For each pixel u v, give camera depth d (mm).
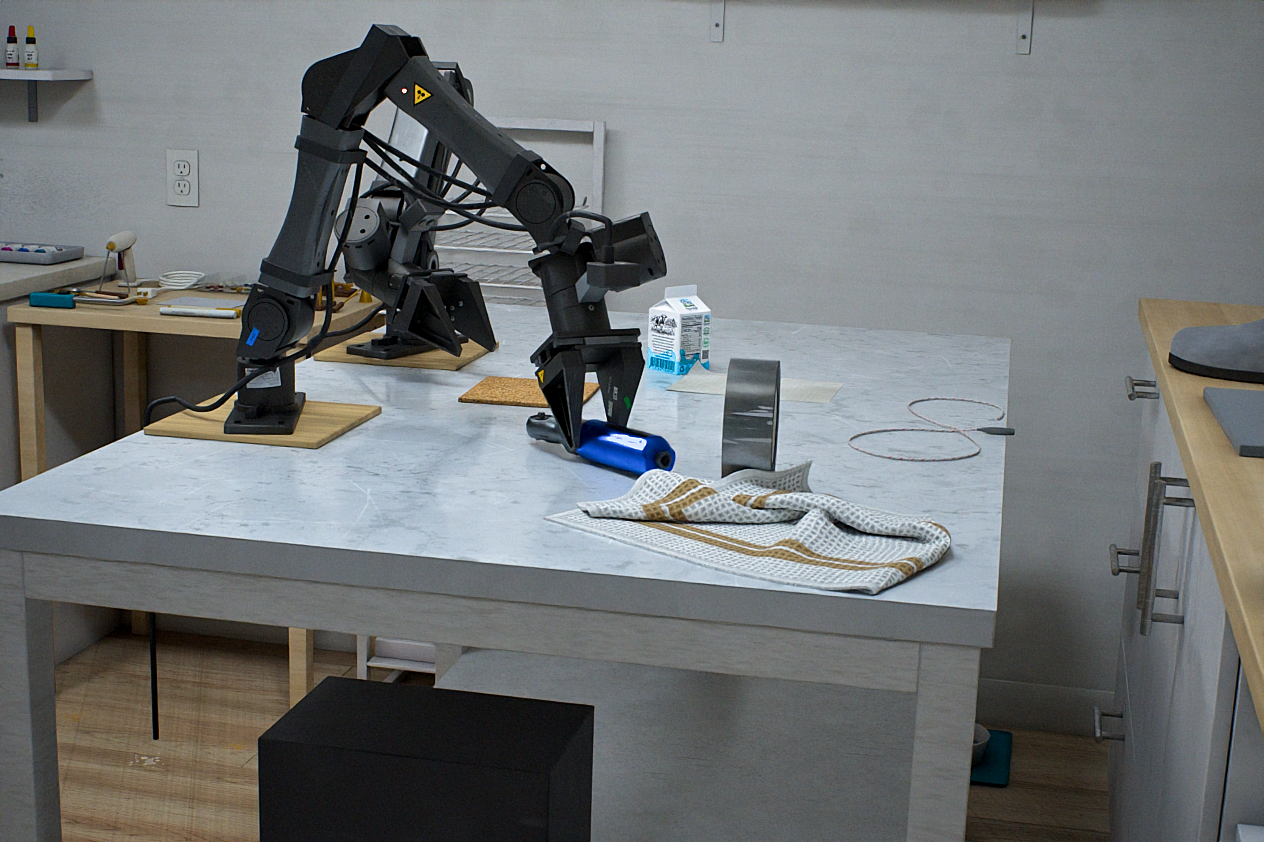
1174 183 3167
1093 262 3227
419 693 2030
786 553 1540
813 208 3322
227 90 3539
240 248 3600
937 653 1457
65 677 3510
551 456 1902
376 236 2231
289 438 1905
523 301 3487
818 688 2937
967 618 1435
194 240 3620
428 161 2401
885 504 1751
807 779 2570
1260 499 1551
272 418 1952
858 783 2562
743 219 3356
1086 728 3395
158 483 1732
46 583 1619
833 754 2664
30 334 3242
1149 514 1947
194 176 3587
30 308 3225
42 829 1689
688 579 1485
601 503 1695
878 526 1609
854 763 2633
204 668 3592
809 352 2599
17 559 1620
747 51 3292
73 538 1592
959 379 2428
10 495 1669
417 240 2294
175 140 3586
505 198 1874
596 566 1513
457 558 1521
